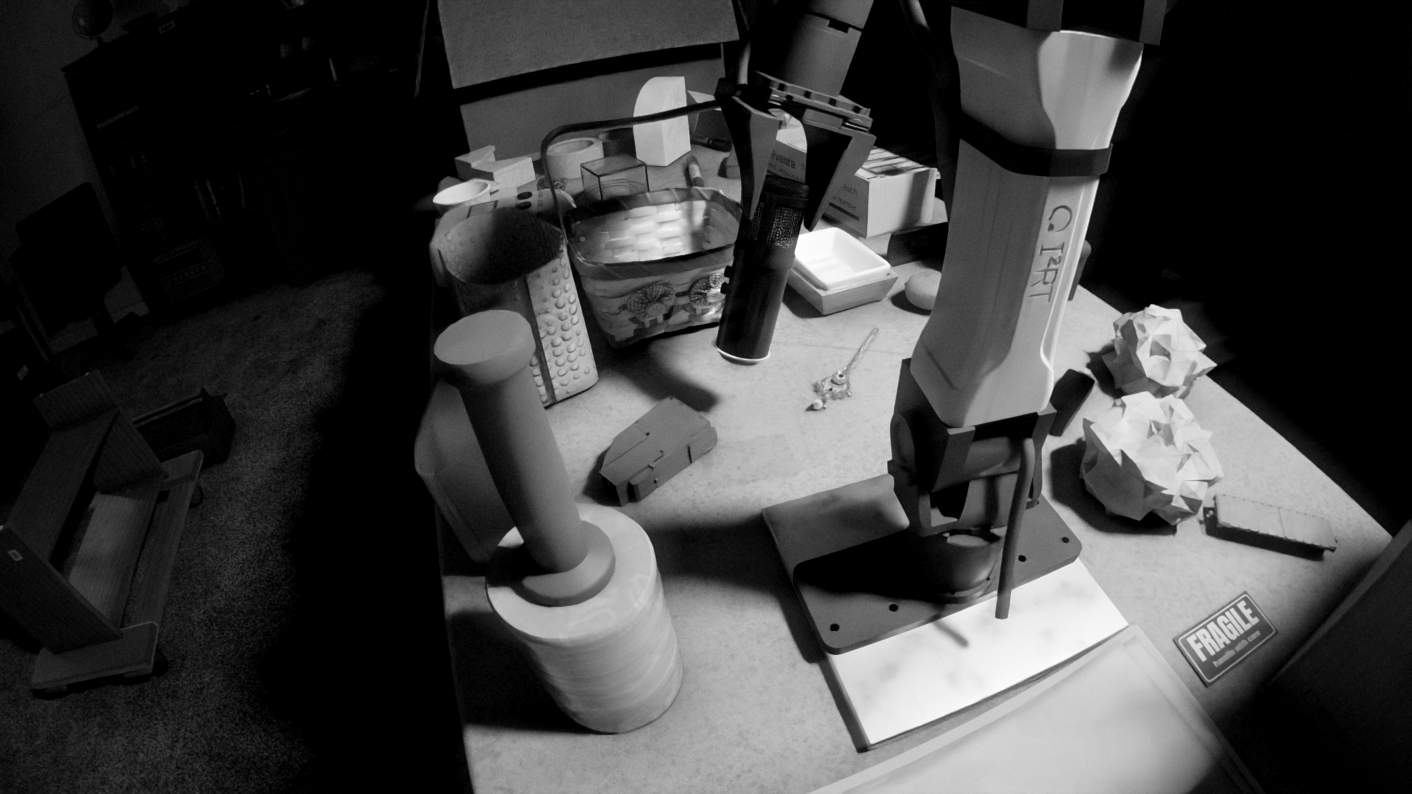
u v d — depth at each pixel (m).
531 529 0.253
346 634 1.175
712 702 0.354
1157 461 0.384
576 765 0.323
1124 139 1.887
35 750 0.784
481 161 1.122
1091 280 2.147
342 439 1.694
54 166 1.952
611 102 1.323
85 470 1.011
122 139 2.081
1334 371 1.621
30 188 1.924
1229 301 1.764
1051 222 0.230
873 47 4.588
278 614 1.206
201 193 2.247
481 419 0.216
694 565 0.438
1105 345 0.608
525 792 0.308
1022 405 0.301
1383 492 1.180
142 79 1.980
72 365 2.292
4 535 0.704
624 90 1.316
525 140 1.303
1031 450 0.315
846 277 0.646
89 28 1.567
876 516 0.447
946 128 0.254
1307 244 1.600
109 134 1.969
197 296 2.486
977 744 0.285
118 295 2.497
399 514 1.456
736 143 0.452
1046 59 0.183
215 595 1.235
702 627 0.397
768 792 0.306
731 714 0.347
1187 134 1.659
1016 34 0.180
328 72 2.415
